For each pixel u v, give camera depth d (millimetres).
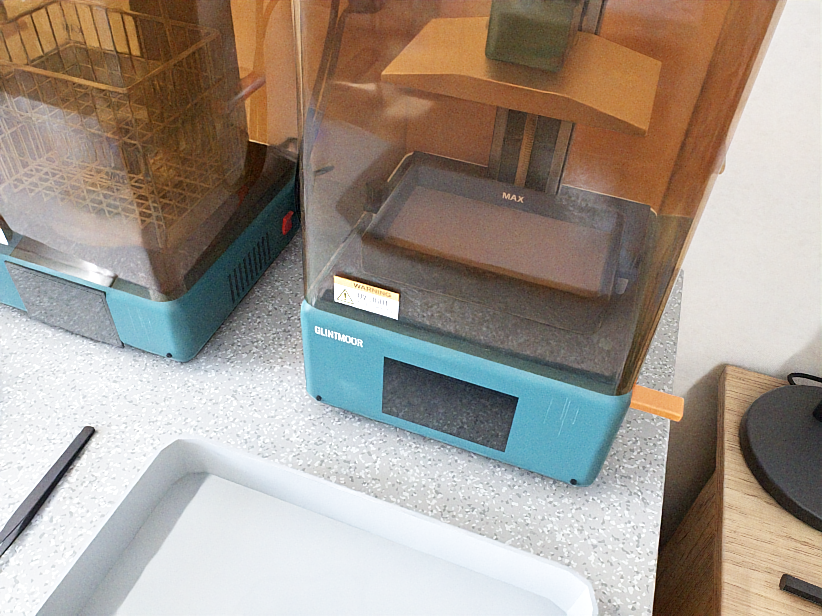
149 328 521
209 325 550
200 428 512
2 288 558
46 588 419
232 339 580
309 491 453
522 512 475
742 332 730
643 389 480
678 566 775
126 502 431
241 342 578
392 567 438
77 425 508
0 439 495
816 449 635
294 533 451
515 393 433
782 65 551
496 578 435
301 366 562
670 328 620
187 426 513
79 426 507
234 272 565
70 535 445
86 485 472
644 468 507
